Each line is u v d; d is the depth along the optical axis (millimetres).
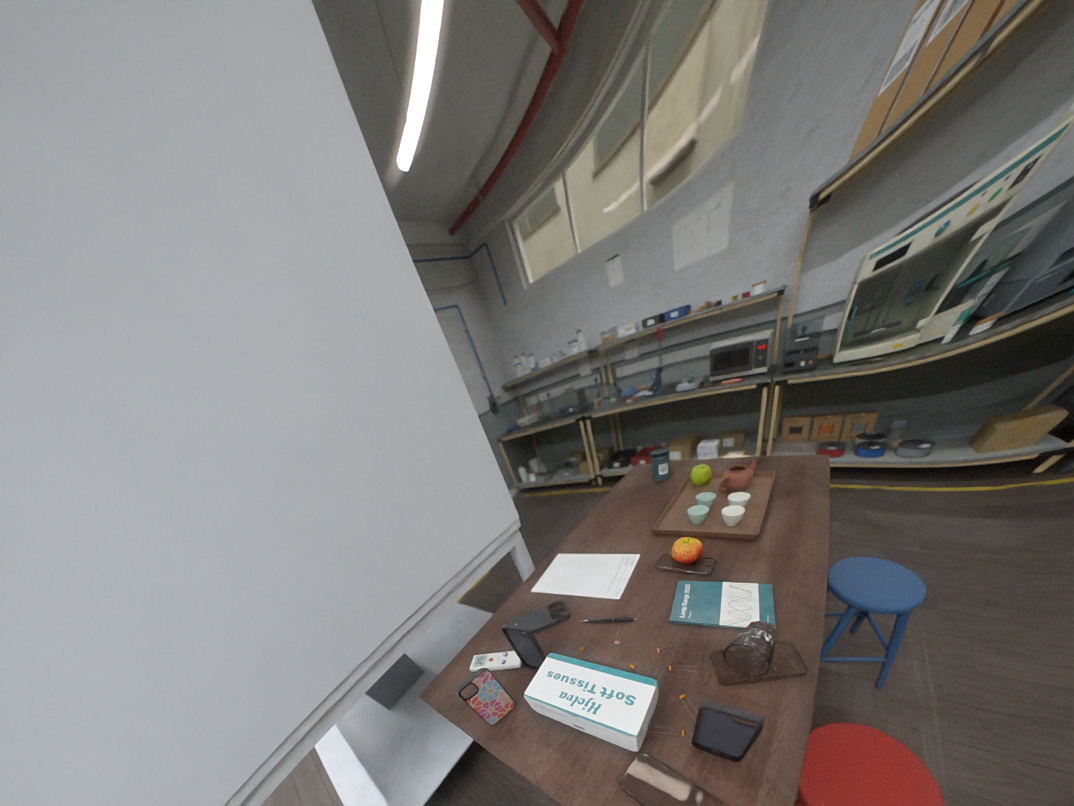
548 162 1767
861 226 1380
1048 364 1396
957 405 1597
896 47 1190
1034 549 1054
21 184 263
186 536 395
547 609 797
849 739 580
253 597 495
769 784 376
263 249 356
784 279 1641
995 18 1050
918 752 788
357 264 443
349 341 483
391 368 559
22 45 265
